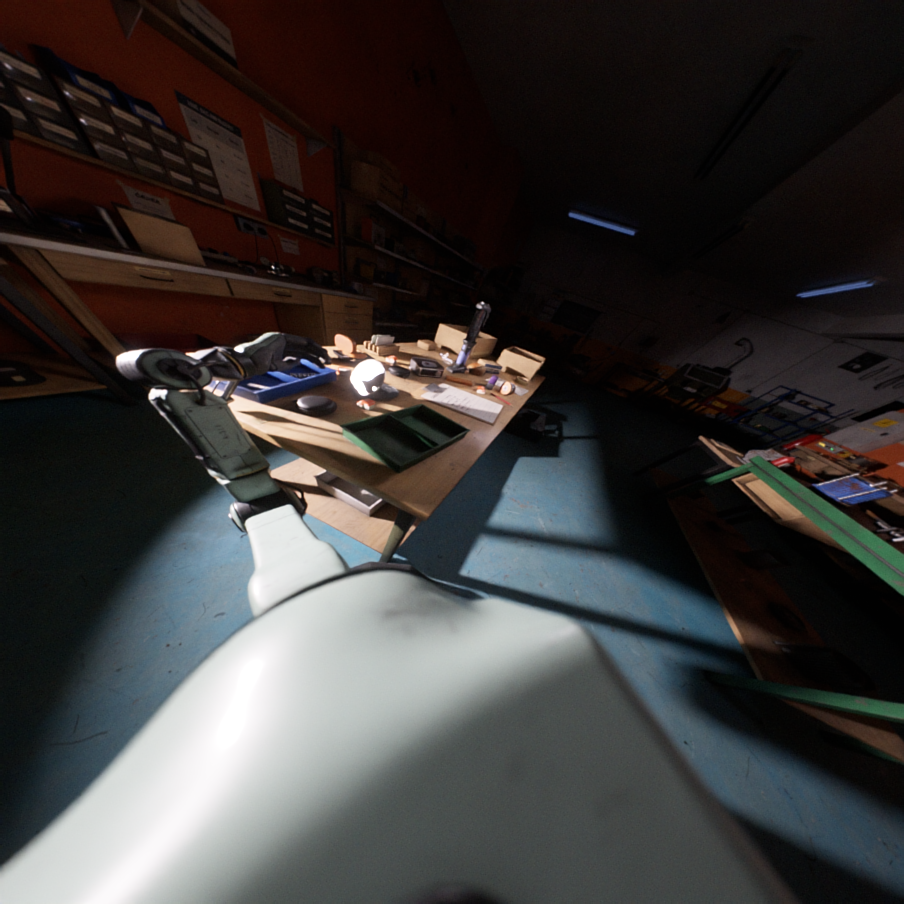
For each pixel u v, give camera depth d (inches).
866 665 49.52
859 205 73.52
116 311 50.41
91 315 37.15
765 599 46.44
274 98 49.04
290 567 9.37
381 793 1.98
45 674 21.10
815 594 64.35
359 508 35.83
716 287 163.27
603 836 2.13
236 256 59.76
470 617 4.17
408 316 128.05
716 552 54.46
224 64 39.01
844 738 34.35
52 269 32.29
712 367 192.90
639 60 57.26
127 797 2.07
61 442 38.02
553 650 3.25
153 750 2.38
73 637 23.14
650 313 185.85
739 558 55.23
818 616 57.49
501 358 49.35
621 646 37.90
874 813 30.25
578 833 2.10
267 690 2.61
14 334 43.00
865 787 32.21
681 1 45.75
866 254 92.16
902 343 148.24
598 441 111.74
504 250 168.07
